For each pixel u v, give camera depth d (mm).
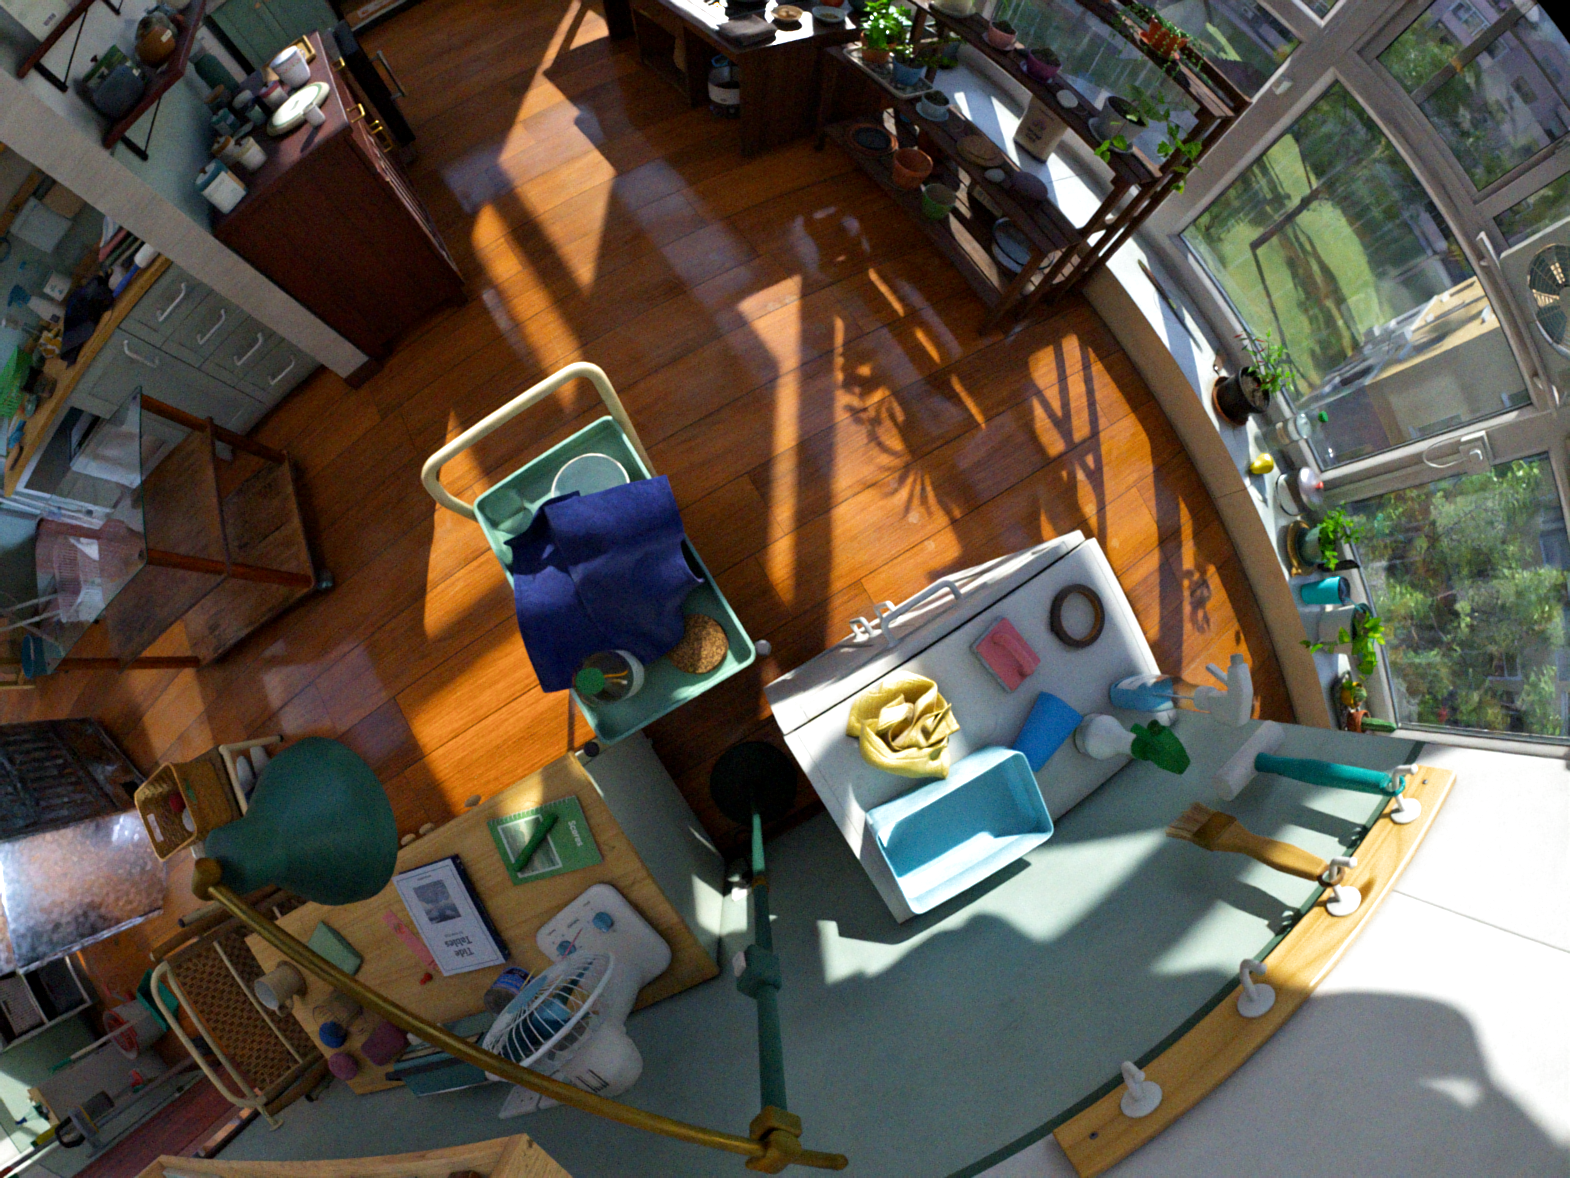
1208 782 566
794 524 1513
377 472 1530
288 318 1103
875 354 1528
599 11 1610
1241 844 390
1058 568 753
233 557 1424
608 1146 520
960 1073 418
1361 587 1206
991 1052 422
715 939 982
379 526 1524
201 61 553
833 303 1535
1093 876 576
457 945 841
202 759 1215
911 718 719
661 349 1533
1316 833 359
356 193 921
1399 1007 152
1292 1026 223
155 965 1472
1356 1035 168
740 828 1486
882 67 1073
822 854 1150
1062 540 786
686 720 1497
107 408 912
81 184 343
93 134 291
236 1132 716
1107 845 611
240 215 736
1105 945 461
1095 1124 267
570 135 1572
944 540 1508
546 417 1529
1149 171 832
